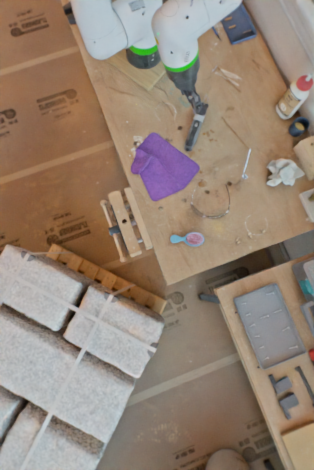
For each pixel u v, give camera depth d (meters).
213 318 1.880
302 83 1.024
